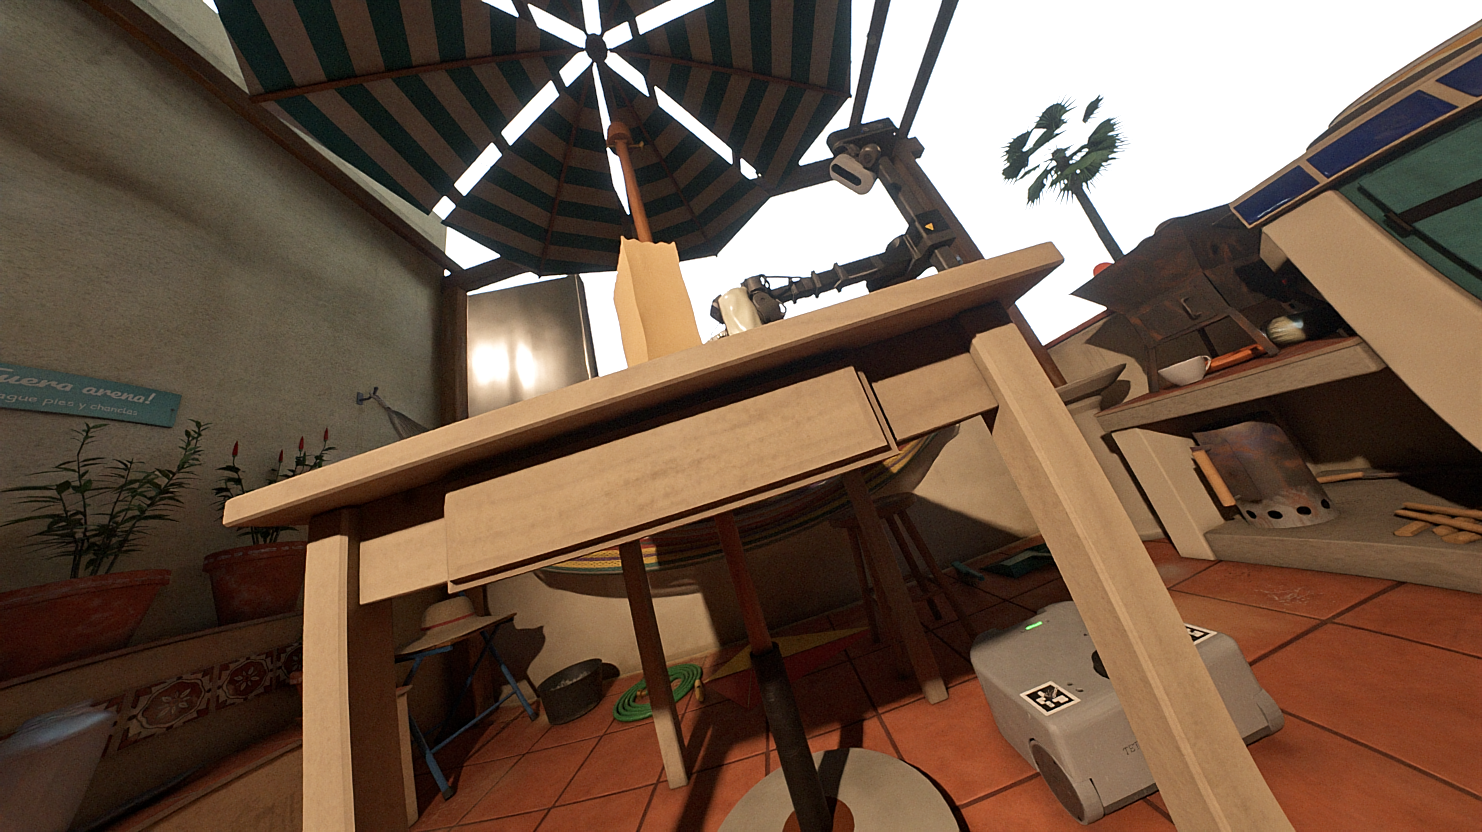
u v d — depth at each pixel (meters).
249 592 0.748
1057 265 0.267
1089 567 0.235
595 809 0.692
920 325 0.303
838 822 0.440
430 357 1.832
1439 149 0.390
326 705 0.227
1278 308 0.853
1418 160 0.403
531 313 0.390
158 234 0.849
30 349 0.621
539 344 0.376
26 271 0.641
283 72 0.745
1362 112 0.443
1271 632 0.531
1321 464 0.837
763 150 1.467
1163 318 0.891
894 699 0.786
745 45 1.133
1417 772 0.314
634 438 0.274
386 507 0.290
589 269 1.740
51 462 0.609
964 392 0.289
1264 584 0.645
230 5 0.609
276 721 0.698
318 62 0.769
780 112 1.351
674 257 0.349
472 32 0.900
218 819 0.483
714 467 0.262
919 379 0.295
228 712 0.630
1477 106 0.369
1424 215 0.408
